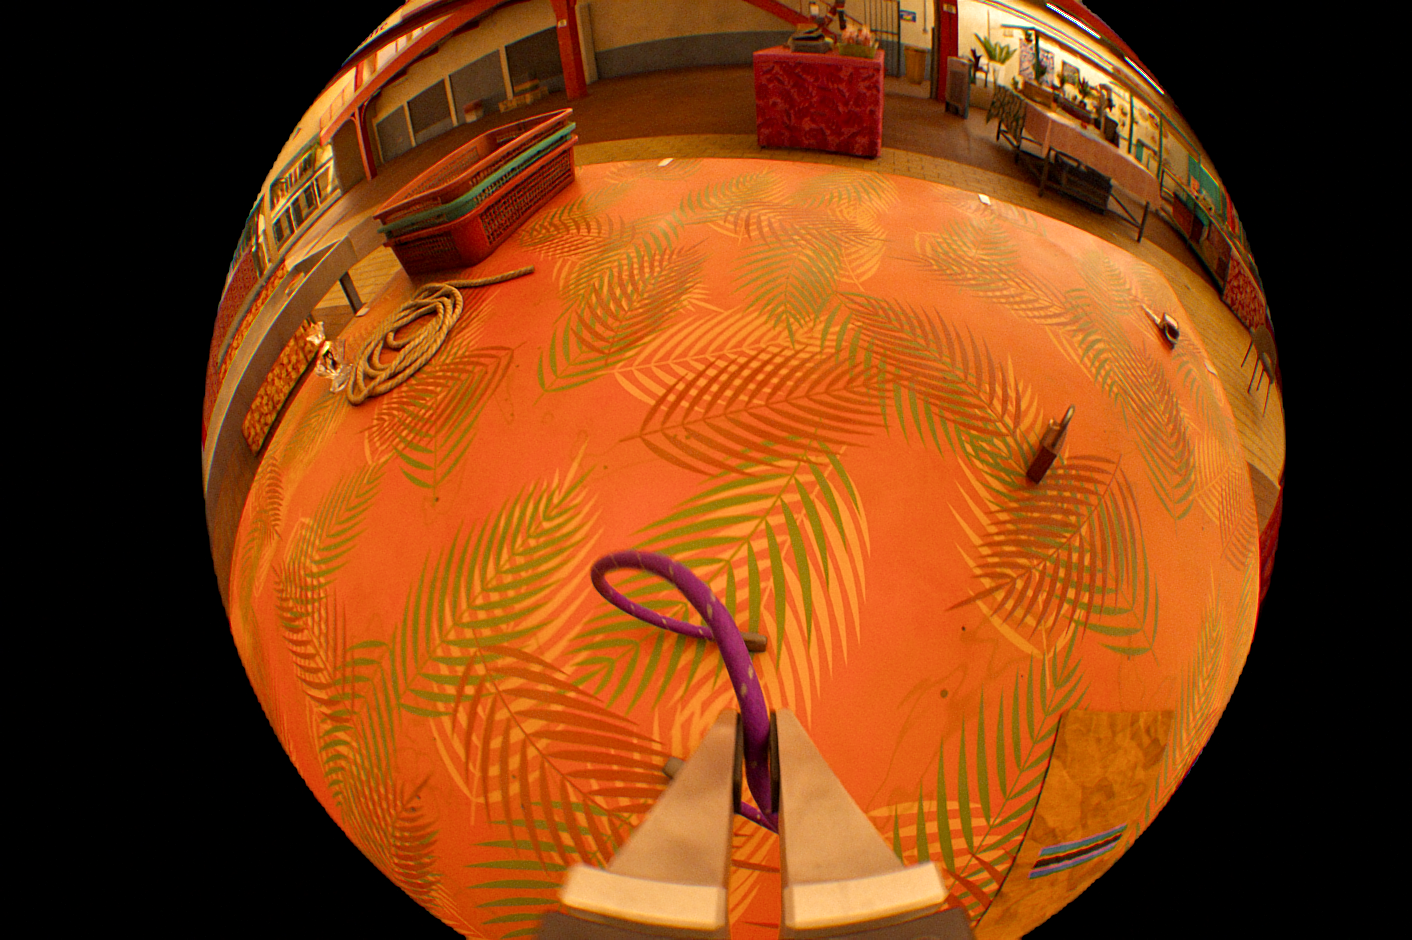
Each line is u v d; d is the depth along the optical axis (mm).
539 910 142
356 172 10406
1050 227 600
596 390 397
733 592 282
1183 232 2995
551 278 529
